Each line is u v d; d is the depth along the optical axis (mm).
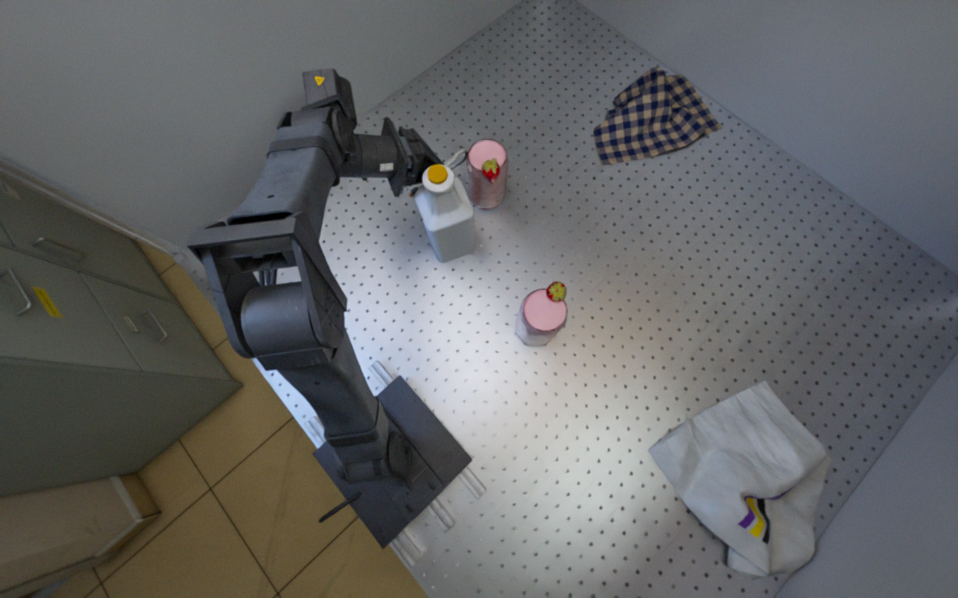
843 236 748
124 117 546
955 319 698
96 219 599
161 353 1252
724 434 642
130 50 499
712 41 767
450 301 726
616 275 735
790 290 719
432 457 624
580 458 644
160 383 1178
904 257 734
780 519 606
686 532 610
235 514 1422
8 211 1144
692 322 706
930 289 715
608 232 760
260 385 1555
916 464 576
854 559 537
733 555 586
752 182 786
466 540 613
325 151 404
